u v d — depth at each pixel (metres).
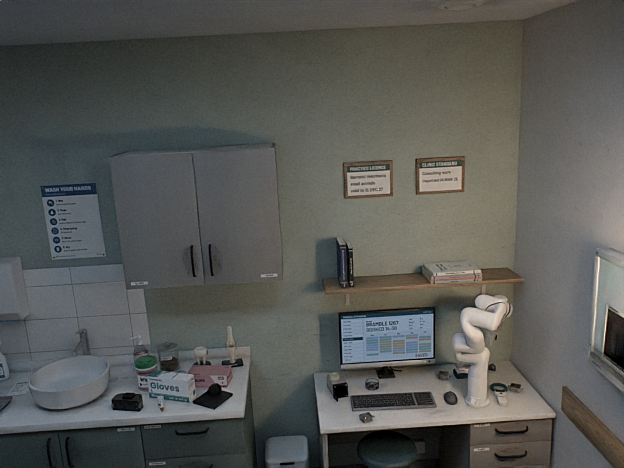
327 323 3.261
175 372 3.084
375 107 2.986
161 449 2.749
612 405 2.297
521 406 2.853
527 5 2.438
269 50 2.898
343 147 3.029
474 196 3.119
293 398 3.365
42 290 3.141
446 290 3.242
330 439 3.354
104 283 3.146
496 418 2.770
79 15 2.091
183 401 2.799
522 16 2.789
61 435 2.711
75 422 2.676
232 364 3.155
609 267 2.150
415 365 3.345
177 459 2.766
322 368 3.326
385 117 3.000
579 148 2.434
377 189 3.072
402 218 3.133
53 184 3.015
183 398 2.794
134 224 2.748
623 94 2.097
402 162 3.060
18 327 3.186
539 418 2.780
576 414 2.562
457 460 3.073
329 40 2.898
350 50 2.914
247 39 2.881
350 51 2.915
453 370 3.217
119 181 2.697
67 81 2.895
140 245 2.774
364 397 2.980
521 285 3.140
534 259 2.952
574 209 2.508
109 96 2.920
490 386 3.029
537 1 2.343
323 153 3.032
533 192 2.915
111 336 3.221
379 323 3.084
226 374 2.919
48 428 2.678
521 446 2.841
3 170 2.987
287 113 2.975
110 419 2.681
